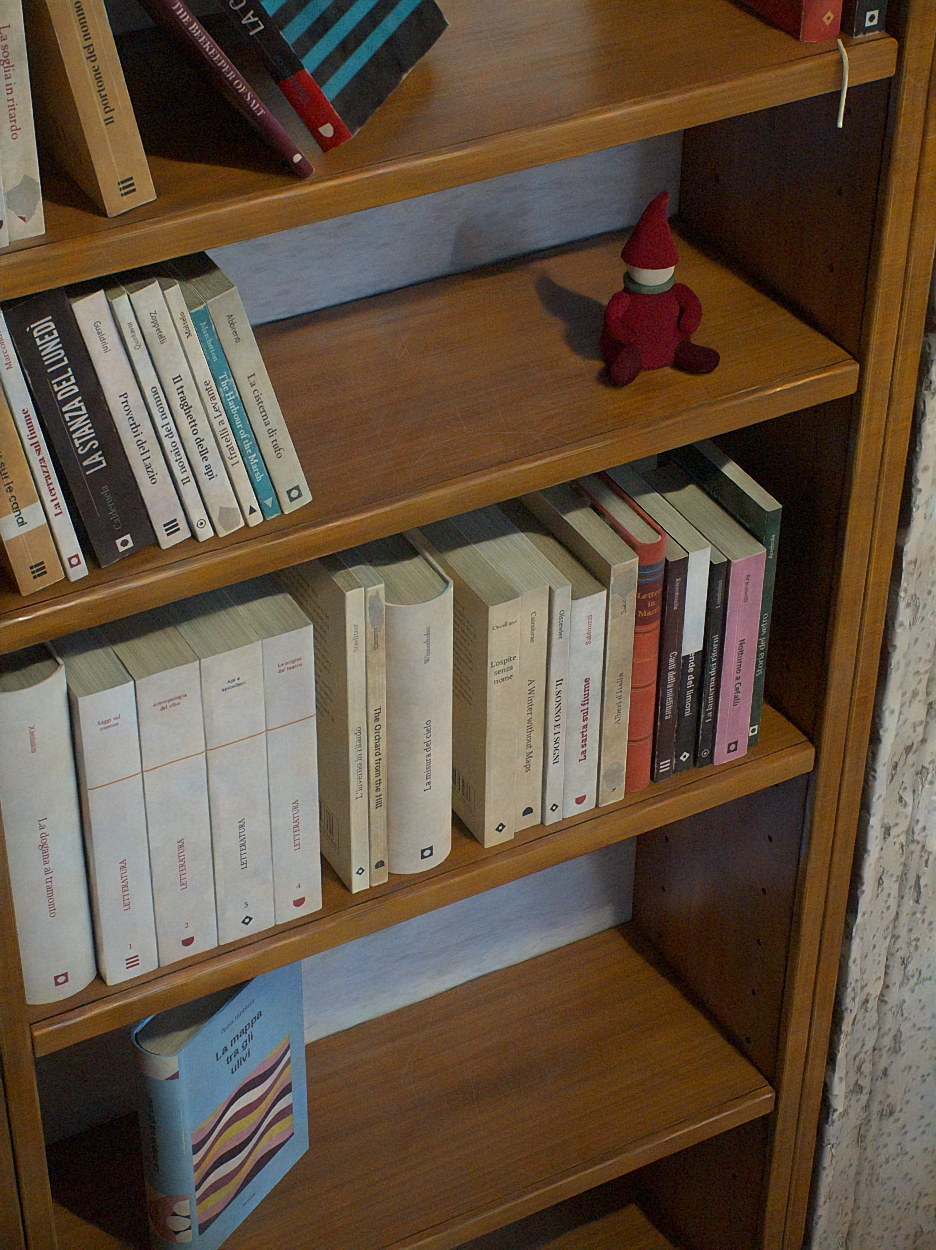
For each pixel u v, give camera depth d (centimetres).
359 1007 197.2
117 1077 188.4
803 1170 199.9
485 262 163.8
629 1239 216.9
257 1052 175.9
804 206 155.9
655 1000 200.0
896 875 190.6
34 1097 154.3
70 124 124.8
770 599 165.7
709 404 151.3
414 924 195.1
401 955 196.3
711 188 164.6
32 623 135.4
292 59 129.1
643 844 201.3
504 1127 189.9
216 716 147.3
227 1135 176.3
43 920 149.9
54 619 136.0
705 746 170.1
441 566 157.8
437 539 158.5
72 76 121.2
